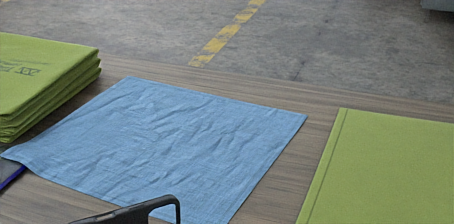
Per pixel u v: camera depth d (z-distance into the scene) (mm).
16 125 1023
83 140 1043
